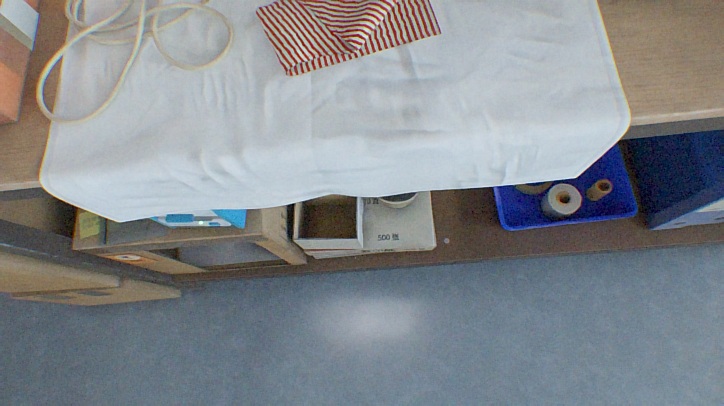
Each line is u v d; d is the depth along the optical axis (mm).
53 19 466
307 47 403
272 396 1148
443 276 1183
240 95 405
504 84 373
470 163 400
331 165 391
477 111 367
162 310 1258
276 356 1177
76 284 944
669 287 1103
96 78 433
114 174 397
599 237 988
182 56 427
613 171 1002
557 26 383
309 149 376
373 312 1179
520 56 379
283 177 412
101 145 407
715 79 351
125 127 411
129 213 487
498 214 1034
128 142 404
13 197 456
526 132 359
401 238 963
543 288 1141
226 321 1224
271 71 408
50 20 466
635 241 976
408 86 385
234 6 438
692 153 813
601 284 1126
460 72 382
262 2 434
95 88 429
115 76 431
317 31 409
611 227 991
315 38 407
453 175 430
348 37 394
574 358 1082
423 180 442
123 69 425
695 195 815
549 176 449
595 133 359
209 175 398
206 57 423
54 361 1254
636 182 1012
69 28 458
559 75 369
